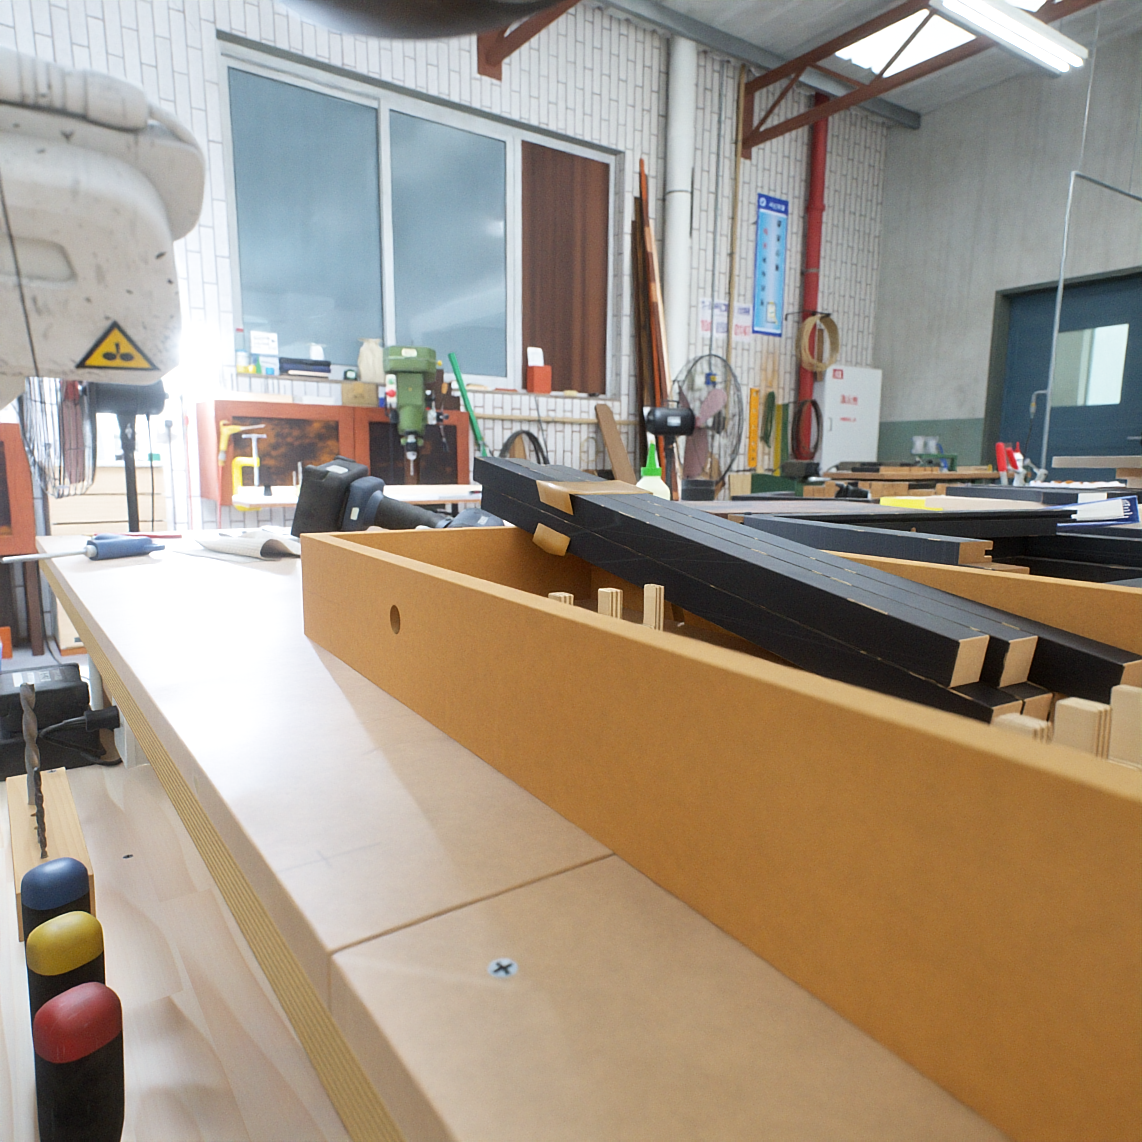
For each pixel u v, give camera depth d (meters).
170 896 0.635
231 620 0.657
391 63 4.451
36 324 0.237
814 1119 0.166
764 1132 0.163
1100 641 0.373
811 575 0.432
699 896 0.237
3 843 0.723
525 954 0.218
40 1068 0.351
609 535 0.561
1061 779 0.149
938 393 6.687
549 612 0.300
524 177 5.108
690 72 5.347
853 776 0.188
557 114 5.070
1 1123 0.426
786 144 6.230
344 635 0.518
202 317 4.056
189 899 0.631
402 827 0.292
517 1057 0.181
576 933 0.228
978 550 0.522
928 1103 0.171
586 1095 0.171
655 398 5.523
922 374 6.787
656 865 0.254
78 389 2.498
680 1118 0.166
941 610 0.391
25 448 2.492
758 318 6.268
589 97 5.187
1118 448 5.859
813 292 6.381
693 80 5.379
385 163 4.597
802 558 0.468
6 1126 0.424
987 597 0.415
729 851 0.225
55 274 0.228
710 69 5.722
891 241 6.937
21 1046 0.479
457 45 4.653
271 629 0.624
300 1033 0.251
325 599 0.550
